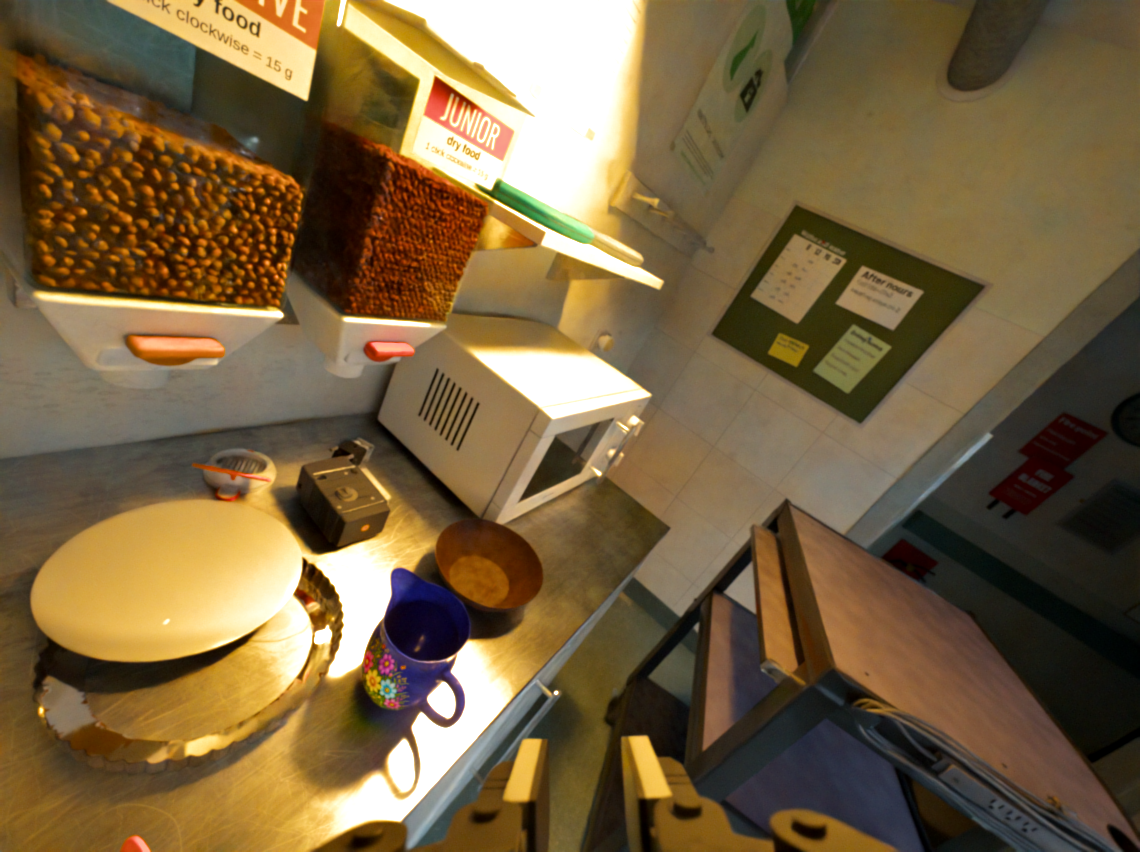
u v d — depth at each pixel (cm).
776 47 132.7
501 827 7.4
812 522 124.6
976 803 72.4
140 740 39.4
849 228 157.9
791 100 162.3
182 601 47.0
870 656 79.0
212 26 31.4
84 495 54.6
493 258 96.5
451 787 82.8
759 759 77.9
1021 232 137.6
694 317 190.7
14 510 50.0
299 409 81.9
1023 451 240.4
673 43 98.1
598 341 161.6
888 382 158.4
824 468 173.4
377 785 44.0
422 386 84.7
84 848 33.7
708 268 184.9
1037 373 139.5
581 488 110.6
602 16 79.7
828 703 70.9
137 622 43.8
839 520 173.2
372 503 66.2
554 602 74.9
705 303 187.5
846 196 157.9
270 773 41.3
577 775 141.8
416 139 46.6
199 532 53.9
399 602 51.0
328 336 58.7
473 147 52.3
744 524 192.0
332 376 83.0
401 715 50.1
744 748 78.4
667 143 120.0
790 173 165.5
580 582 82.0
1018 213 137.4
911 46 144.5
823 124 158.5
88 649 40.7
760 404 182.1
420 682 45.6
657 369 202.2
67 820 34.4
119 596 45.0
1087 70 127.1
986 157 139.2
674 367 198.1
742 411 186.1
